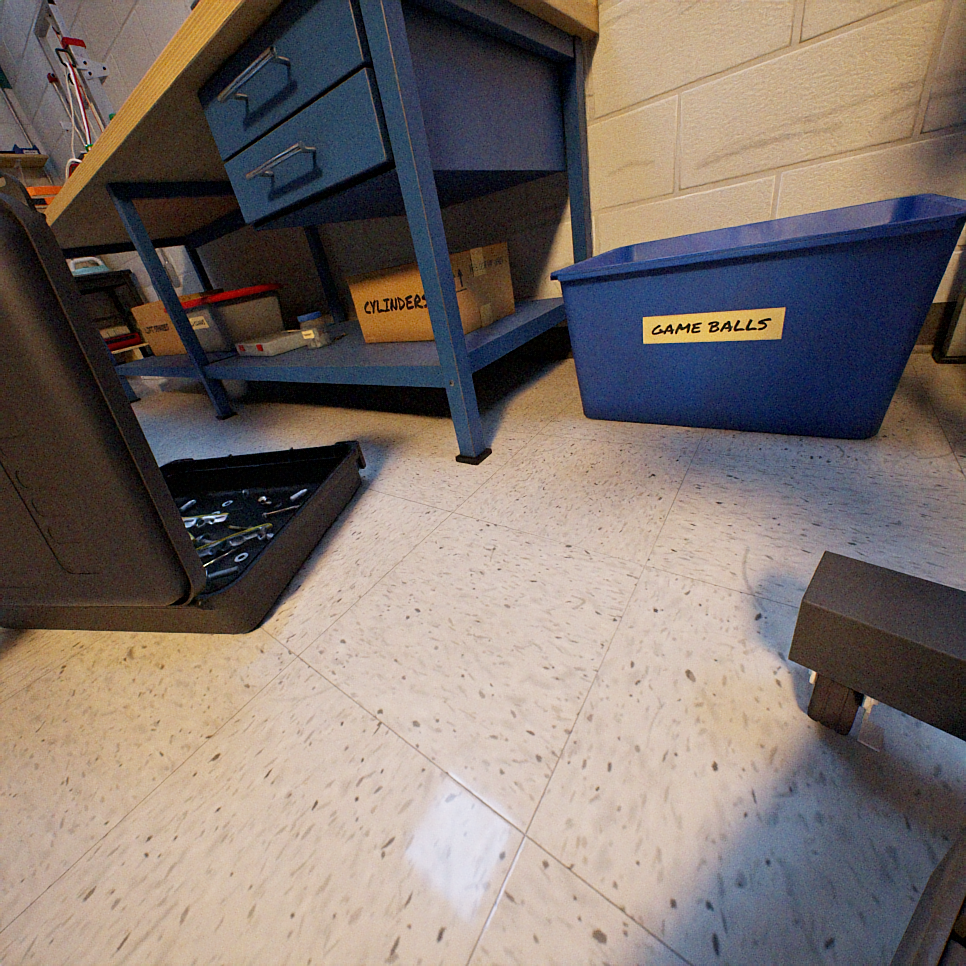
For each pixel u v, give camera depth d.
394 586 0.555
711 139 0.915
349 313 1.901
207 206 1.742
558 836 0.294
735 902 0.250
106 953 0.286
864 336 0.571
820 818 0.276
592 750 0.337
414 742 0.370
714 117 0.896
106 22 1.957
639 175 1.021
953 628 0.223
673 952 0.238
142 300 3.154
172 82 0.754
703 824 0.284
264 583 0.539
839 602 0.249
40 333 0.333
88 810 0.374
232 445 1.232
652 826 0.289
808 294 0.582
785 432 0.691
